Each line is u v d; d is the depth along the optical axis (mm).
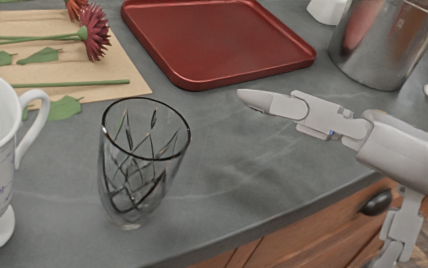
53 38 497
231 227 384
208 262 452
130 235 339
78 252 304
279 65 649
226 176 444
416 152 264
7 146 238
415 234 268
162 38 636
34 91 288
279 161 491
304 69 703
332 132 302
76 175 376
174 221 370
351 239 840
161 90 539
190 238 358
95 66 531
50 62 504
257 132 527
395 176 266
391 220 279
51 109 437
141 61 578
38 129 304
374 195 741
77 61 526
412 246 265
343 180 492
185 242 352
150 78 553
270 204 426
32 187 343
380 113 288
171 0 734
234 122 531
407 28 662
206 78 584
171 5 734
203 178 431
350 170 512
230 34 715
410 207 276
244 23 766
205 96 558
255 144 506
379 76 704
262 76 634
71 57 529
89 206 350
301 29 835
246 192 432
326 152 532
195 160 451
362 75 712
